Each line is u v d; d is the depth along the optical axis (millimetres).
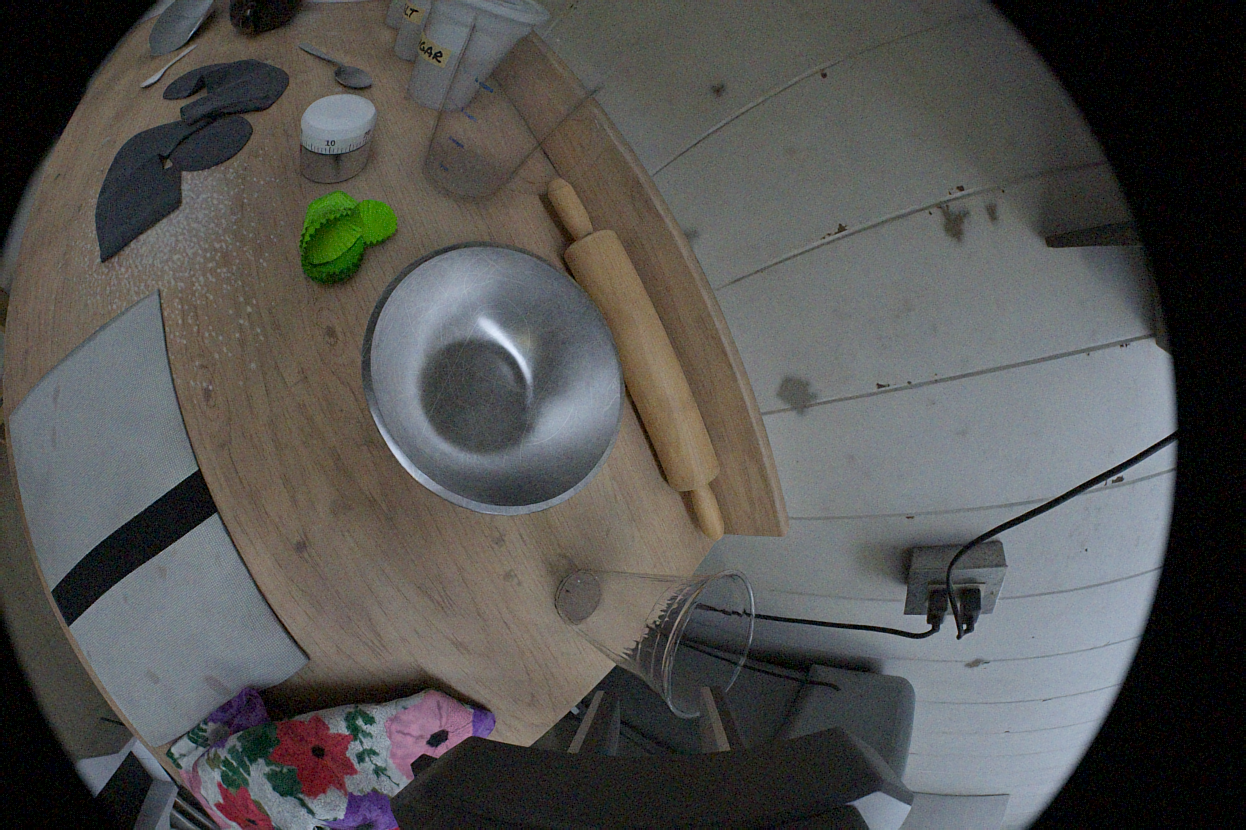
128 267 72
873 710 224
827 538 317
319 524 167
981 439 151
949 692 189
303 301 171
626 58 207
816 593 354
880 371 214
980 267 106
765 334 285
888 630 200
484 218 262
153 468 96
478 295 224
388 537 193
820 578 342
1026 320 86
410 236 221
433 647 195
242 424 143
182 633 88
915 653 242
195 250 114
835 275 210
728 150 214
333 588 165
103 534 59
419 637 191
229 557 125
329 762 92
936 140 82
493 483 211
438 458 204
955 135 65
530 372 267
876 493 254
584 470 213
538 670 237
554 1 184
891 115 98
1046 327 69
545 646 245
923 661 231
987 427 143
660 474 347
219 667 98
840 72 102
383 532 191
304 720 104
